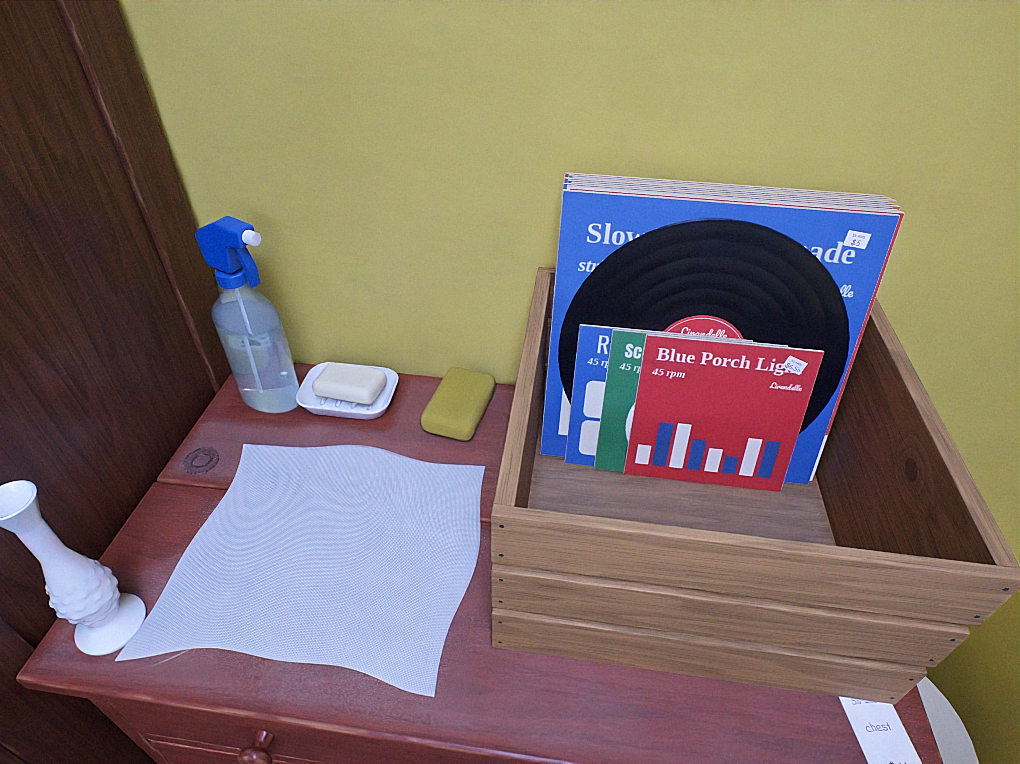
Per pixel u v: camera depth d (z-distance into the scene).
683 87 0.603
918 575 0.431
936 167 0.620
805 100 0.596
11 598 0.565
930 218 0.654
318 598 0.625
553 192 0.692
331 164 0.706
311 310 0.851
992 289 0.697
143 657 0.579
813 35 0.561
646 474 0.733
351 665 0.576
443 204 0.720
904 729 0.543
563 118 0.638
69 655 0.579
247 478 0.736
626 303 0.653
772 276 0.620
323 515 0.699
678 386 0.676
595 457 0.735
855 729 0.542
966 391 0.792
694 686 0.567
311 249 0.786
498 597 0.528
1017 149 0.599
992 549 0.437
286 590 0.631
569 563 0.480
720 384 0.669
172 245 0.727
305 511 0.703
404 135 0.672
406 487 0.730
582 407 0.710
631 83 0.607
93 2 0.579
